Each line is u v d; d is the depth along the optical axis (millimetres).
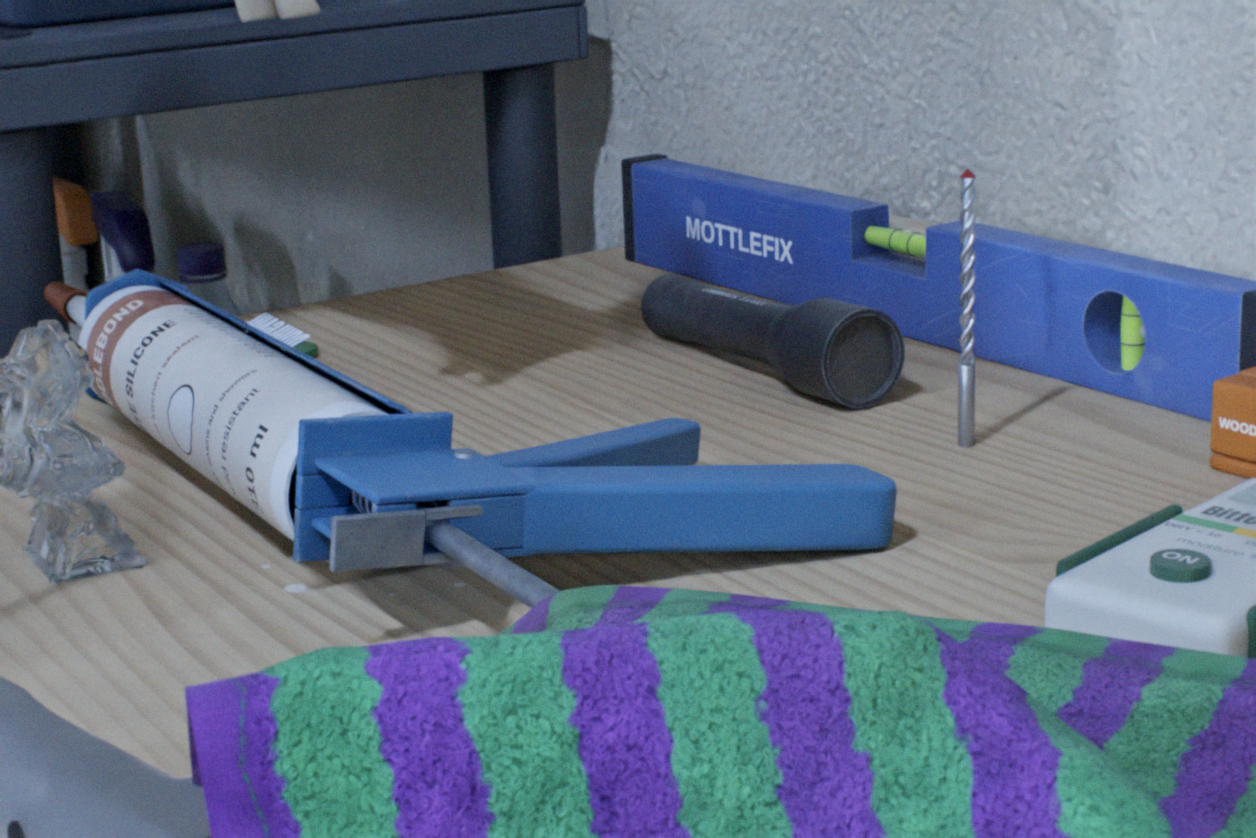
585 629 371
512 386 888
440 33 1110
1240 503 643
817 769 362
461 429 833
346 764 355
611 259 1108
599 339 955
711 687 363
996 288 884
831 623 371
